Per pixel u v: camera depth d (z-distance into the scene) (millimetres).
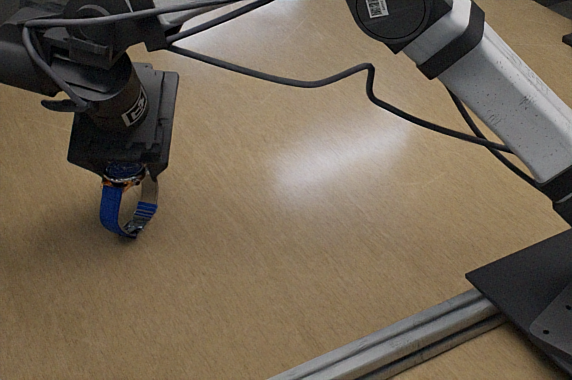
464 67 734
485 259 948
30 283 914
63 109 822
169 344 839
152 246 966
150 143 885
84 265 939
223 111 1221
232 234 985
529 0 1560
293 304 887
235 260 946
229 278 921
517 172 828
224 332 853
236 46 1399
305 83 775
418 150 1135
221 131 1175
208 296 897
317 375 766
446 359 823
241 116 1209
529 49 1390
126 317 871
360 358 783
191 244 969
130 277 922
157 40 749
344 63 1348
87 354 828
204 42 1411
